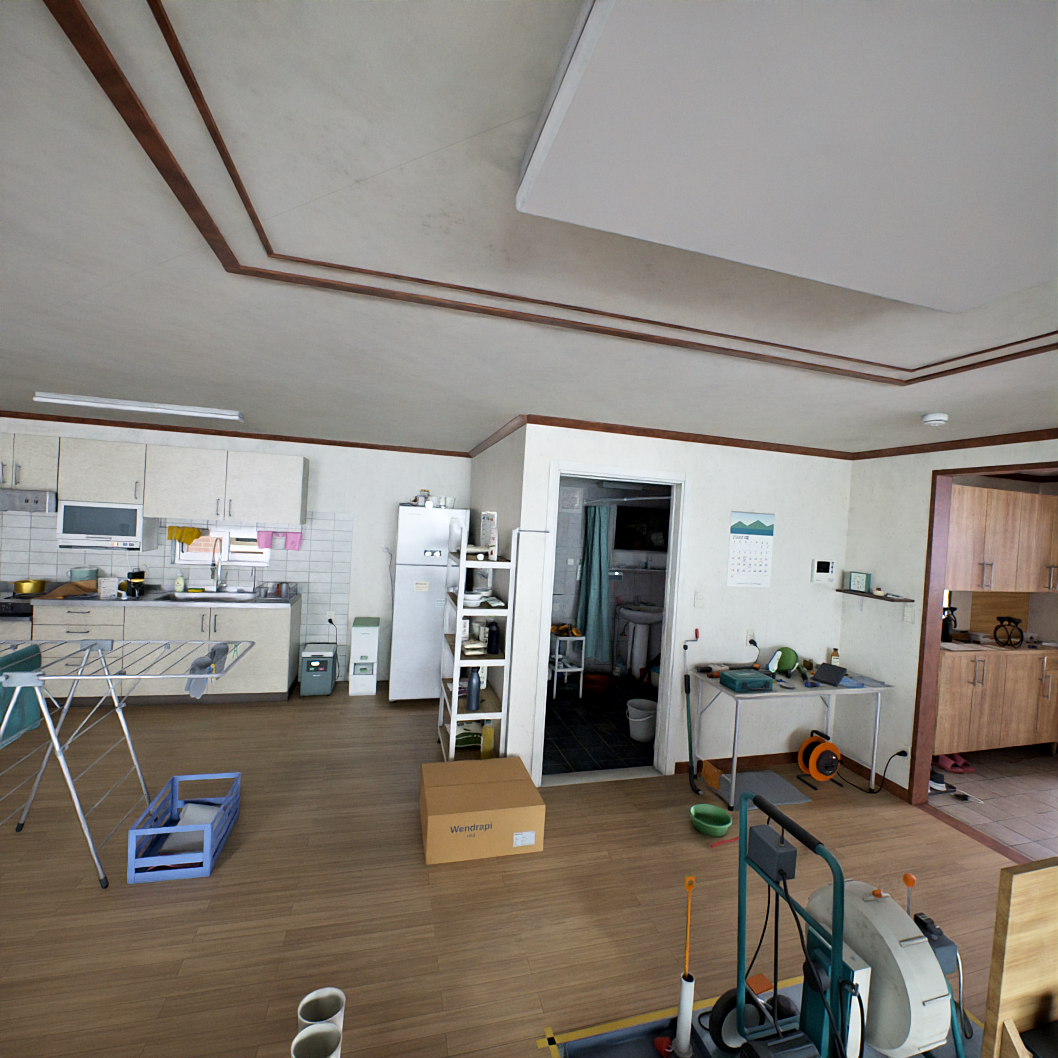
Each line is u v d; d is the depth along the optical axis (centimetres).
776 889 137.1
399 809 280.4
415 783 308.6
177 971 173.8
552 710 441.4
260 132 83.4
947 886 240.5
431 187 95.7
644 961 190.6
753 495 349.9
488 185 94.2
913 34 53.4
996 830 290.3
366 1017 162.6
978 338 149.1
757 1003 155.1
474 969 183.1
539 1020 165.3
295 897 211.7
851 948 142.6
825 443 336.7
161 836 243.3
